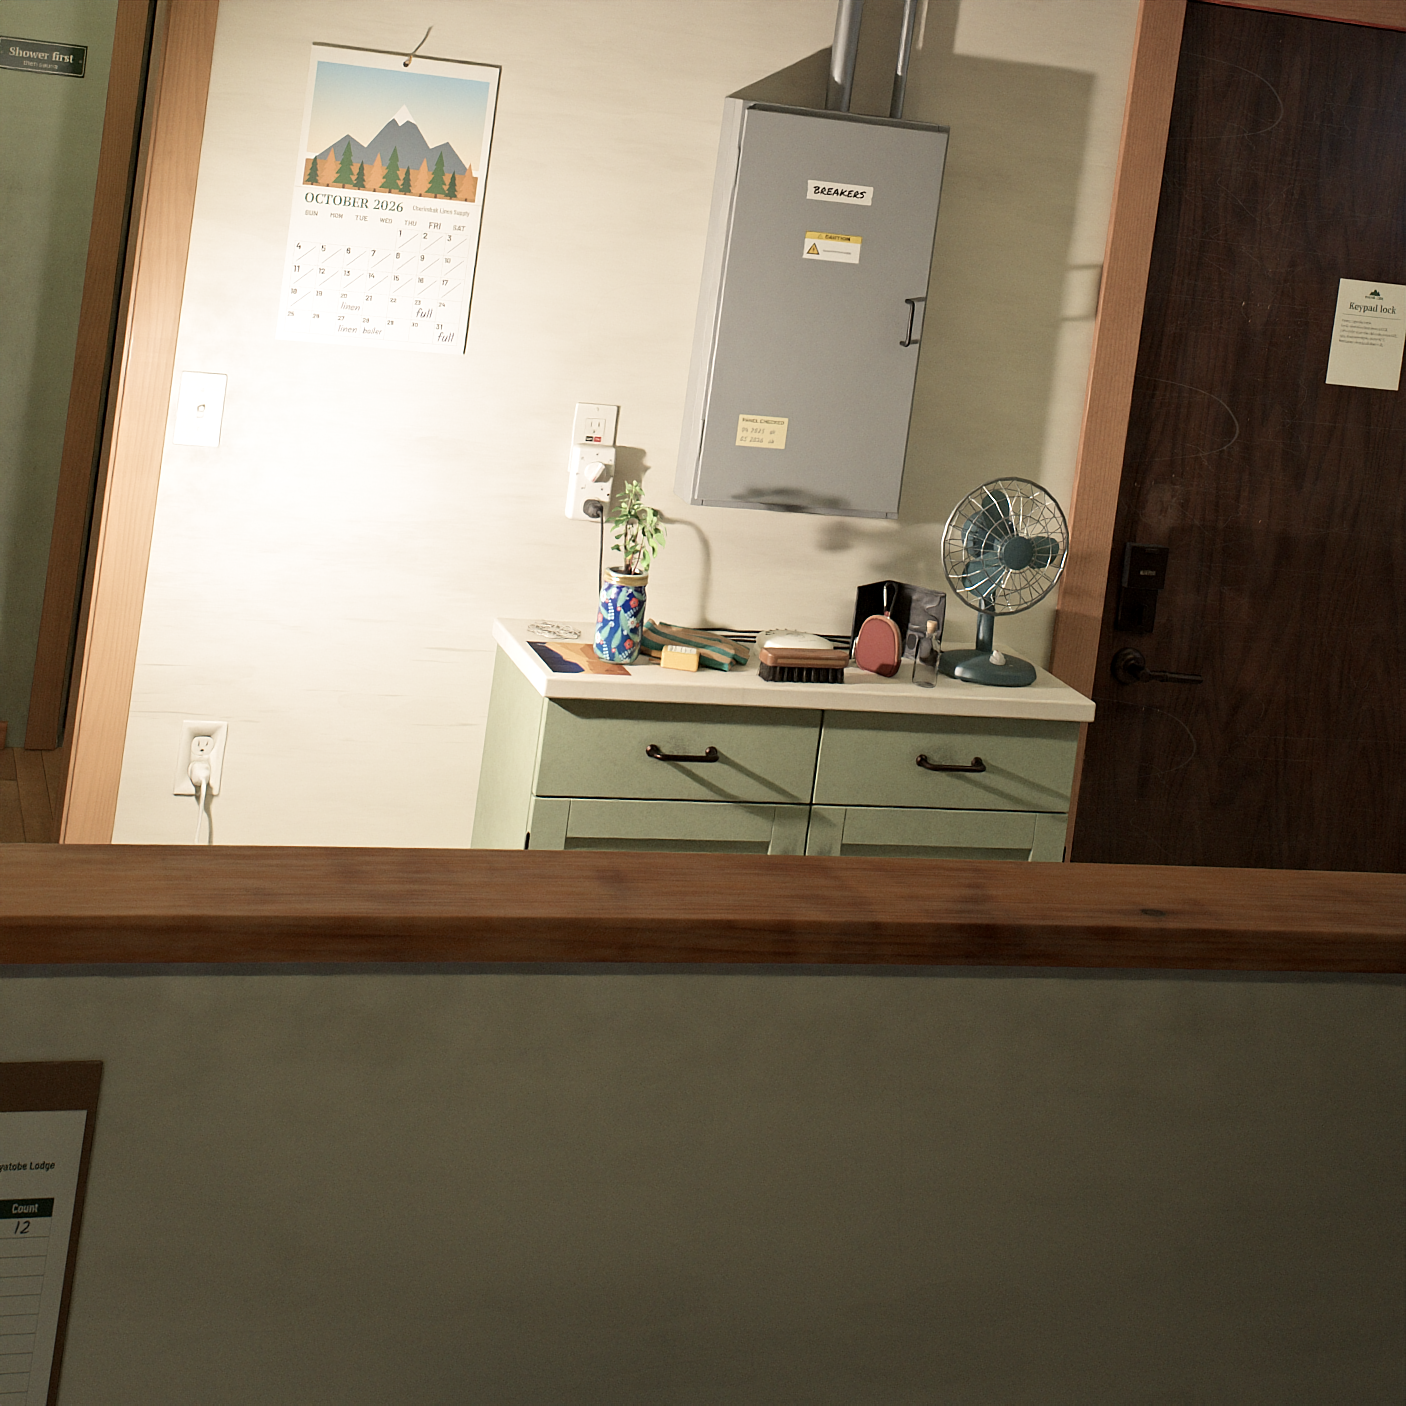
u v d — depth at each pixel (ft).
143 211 12.696
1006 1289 6.326
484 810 13.334
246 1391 5.722
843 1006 6.120
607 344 13.542
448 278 13.210
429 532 13.311
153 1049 5.588
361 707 13.273
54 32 19.445
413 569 13.300
